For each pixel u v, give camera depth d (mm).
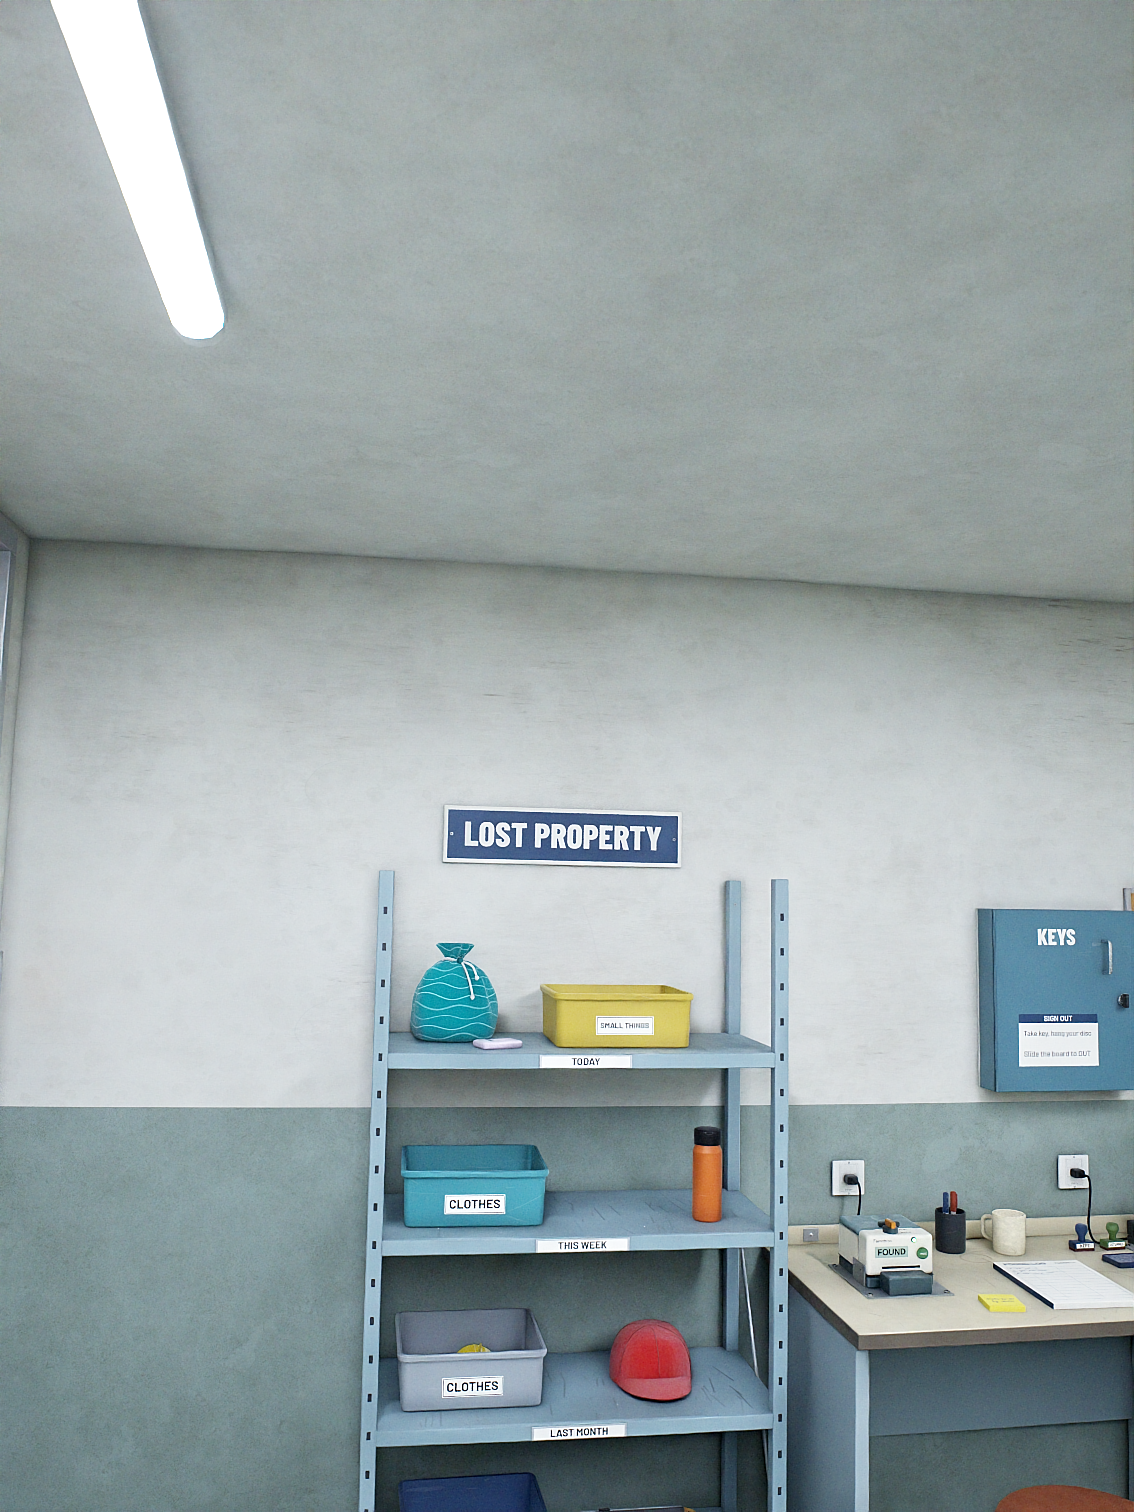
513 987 2927
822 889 3070
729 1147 2922
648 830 3007
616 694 3050
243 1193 2779
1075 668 3248
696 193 1412
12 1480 2633
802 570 3042
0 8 1117
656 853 3003
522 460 2309
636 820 3005
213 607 2927
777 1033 2603
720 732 3079
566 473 2376
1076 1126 3097
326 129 1302
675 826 3018
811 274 1592
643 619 3084
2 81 1223
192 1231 2753
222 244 1543
